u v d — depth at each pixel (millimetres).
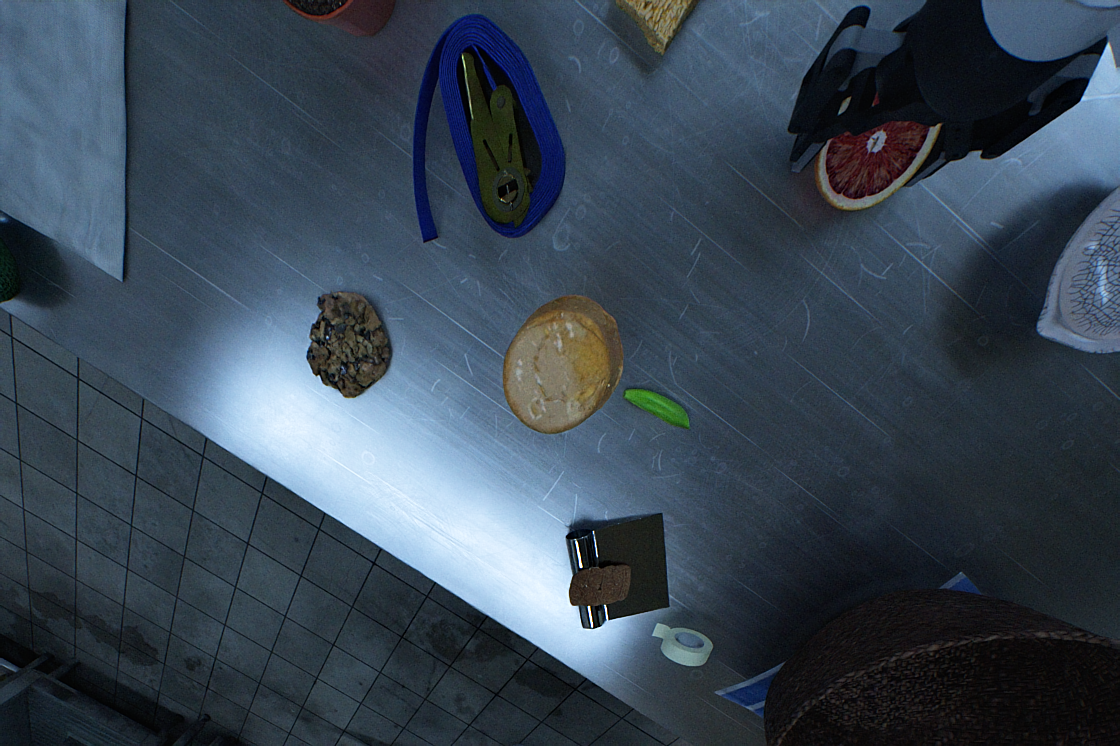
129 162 479
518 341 415
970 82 253
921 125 340
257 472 1526
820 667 503
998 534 496
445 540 635
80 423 1565
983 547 506
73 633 2174
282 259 497
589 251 441
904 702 618
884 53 280
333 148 439
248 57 418
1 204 517
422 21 384
